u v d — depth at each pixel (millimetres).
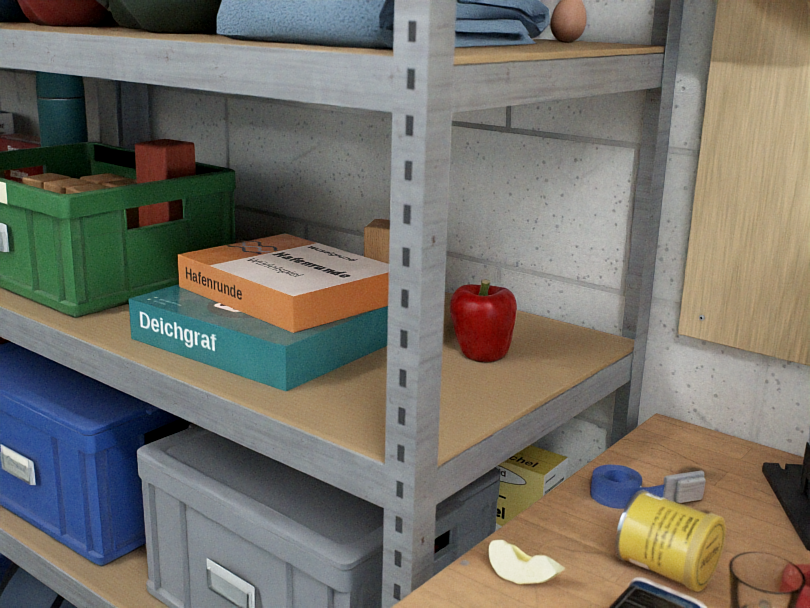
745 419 1208
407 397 858
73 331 1230
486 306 1122
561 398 1090
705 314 1189
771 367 1171
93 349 1185
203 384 1074
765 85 1080
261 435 1009
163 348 1173
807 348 1117
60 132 1794
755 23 1071
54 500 1437
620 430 1304
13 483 1510
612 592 881
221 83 924
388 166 1488
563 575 906
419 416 861
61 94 1774
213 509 1166
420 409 859
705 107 1130
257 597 1161
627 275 1268
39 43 1108
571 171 1286
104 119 1938
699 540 853
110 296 1308
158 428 1544
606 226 1271
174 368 1118
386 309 1190
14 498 1520
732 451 1168
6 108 2171
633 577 905
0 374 1505
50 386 1465
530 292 1372
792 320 1121
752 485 1085
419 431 866
